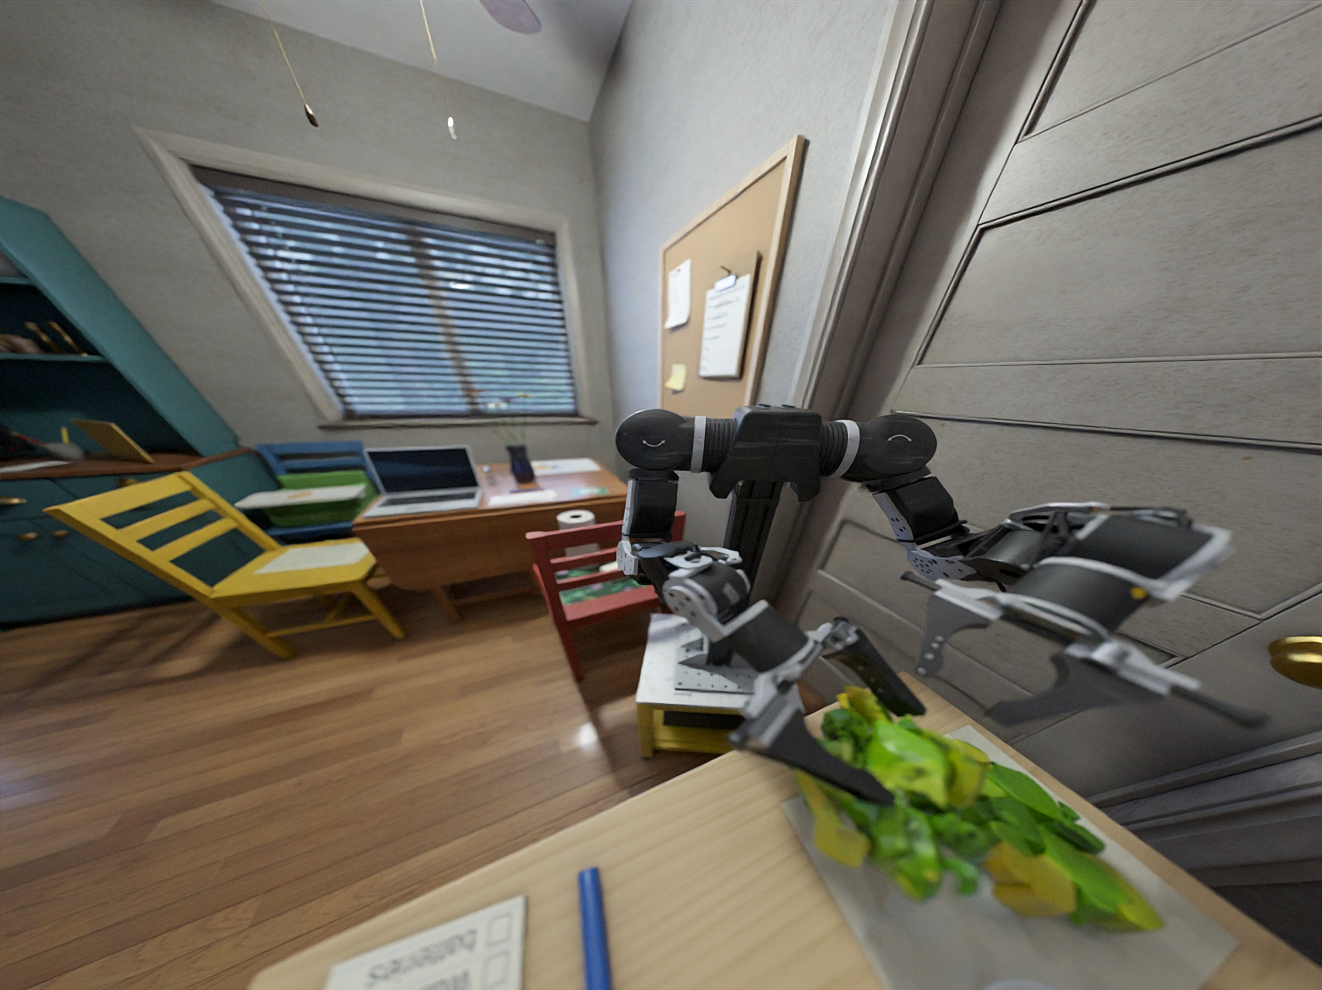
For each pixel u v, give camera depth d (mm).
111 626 1390
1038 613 221
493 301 1600
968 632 673
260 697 1103
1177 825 404
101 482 1178
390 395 1673
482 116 1255
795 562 1079
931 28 425
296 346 1430
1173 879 240
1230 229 345
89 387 1280
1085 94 400
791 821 266
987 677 655
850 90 517
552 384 1938
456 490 1260
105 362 1259
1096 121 393
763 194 690
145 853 740
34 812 803
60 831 772
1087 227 423
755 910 220
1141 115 367
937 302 572
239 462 1498
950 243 537
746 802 278
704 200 872
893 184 521
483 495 1259
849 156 541
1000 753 320
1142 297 401
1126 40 368
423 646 1329
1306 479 343
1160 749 475
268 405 1509
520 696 1130
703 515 1353
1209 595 412
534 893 225
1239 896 380
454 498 1181
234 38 999
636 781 898
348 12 976
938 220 543
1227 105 327
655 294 1236
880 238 565
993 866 206
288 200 1225
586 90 1216
